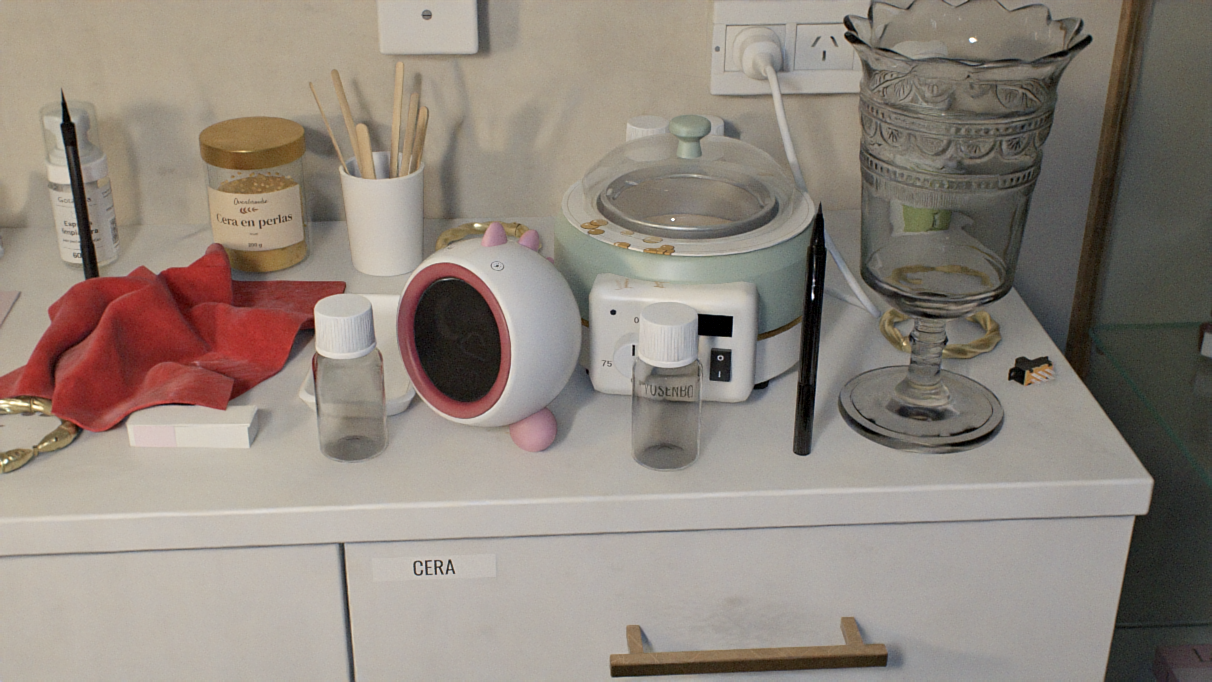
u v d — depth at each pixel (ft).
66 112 3.423
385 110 3.851
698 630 3.014
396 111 3.668
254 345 3.267
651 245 2.986
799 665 2.916
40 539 2.767
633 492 2.828
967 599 3.025
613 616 2.984
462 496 2.813
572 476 2.876
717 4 3.688
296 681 3.000
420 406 3.107
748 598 2.987
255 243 3.589
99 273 3.665
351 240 3.649
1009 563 2.992
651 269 2.969
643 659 2.897
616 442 2.986
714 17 3.704
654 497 2.822
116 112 3.806
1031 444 2.989
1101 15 3.871
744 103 3.909
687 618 2.998
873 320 3.465
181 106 3.810
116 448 2.958
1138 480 2.881
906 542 2.953
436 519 2.807
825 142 3.972
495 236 2.854
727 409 3.103
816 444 2.984
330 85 3.812
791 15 3.713
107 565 2.848
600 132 3.916
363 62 3.792
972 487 2.860
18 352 3.306
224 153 3.494
